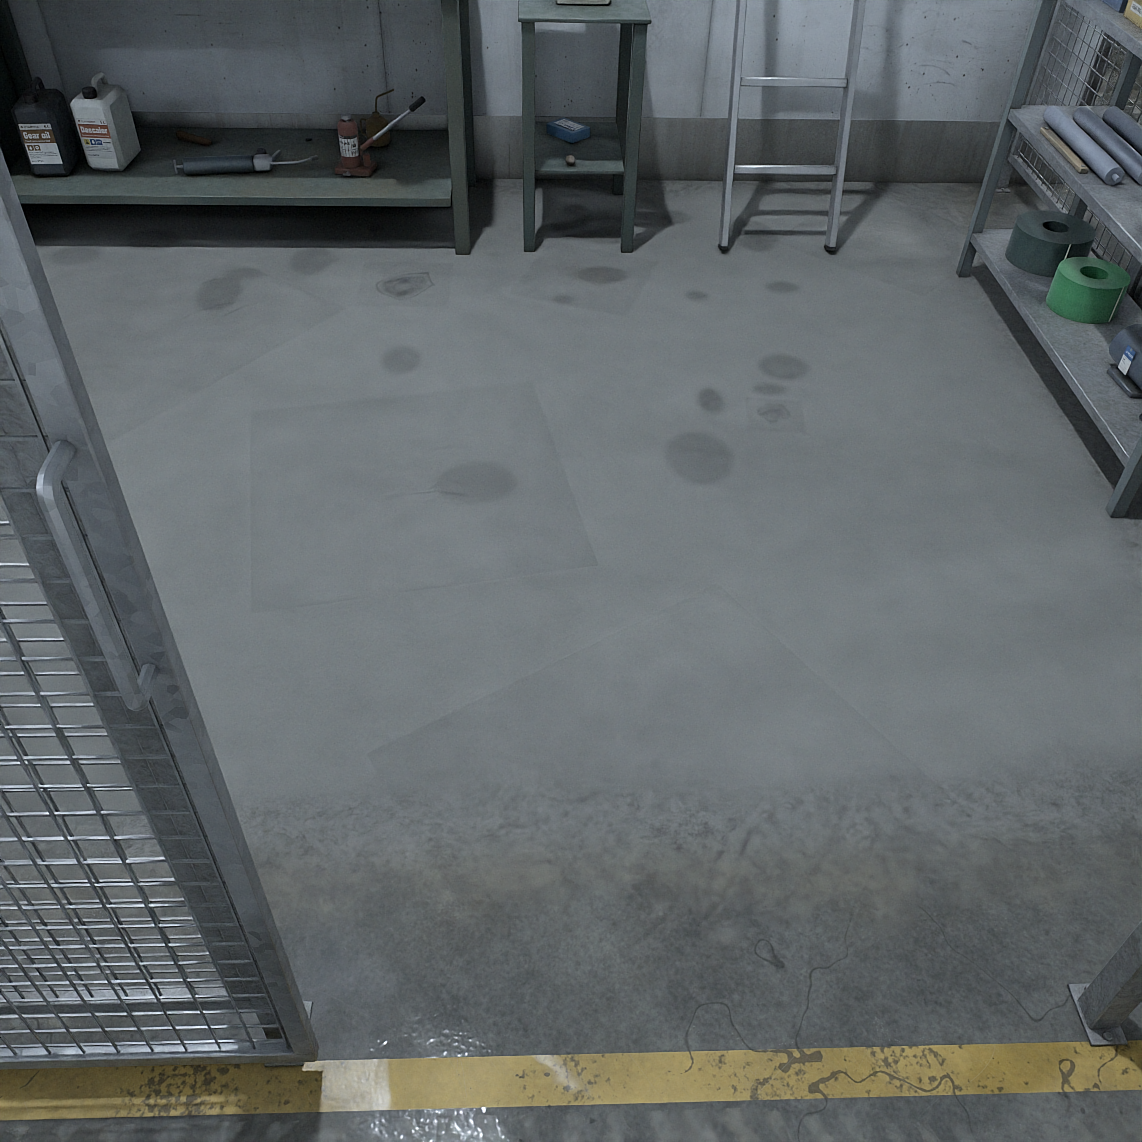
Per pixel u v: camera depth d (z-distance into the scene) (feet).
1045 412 9.715
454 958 5.710
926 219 12.697
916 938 5.859
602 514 8.490
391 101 12.583
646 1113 5.151
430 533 8.270
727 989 5.619
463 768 6.631
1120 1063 5.382
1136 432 8.605
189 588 7.756
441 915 5.893
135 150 11.769
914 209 12.898
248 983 4.807
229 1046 5.085
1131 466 8.303
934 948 5.818
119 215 12.261
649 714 6.986
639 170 13.259
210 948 4.652
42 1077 5.208
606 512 8.510
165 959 5.668
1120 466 9.130
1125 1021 5.542
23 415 2.621
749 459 9.078
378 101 12.578
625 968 5.691
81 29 11.921
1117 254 12.129
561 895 6.001
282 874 6.057
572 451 9.103
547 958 5.723
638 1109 5.163
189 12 11.838
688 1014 5.515
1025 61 10.056
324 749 6.713
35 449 2.694
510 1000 5.547
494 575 7.935
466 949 5.749
